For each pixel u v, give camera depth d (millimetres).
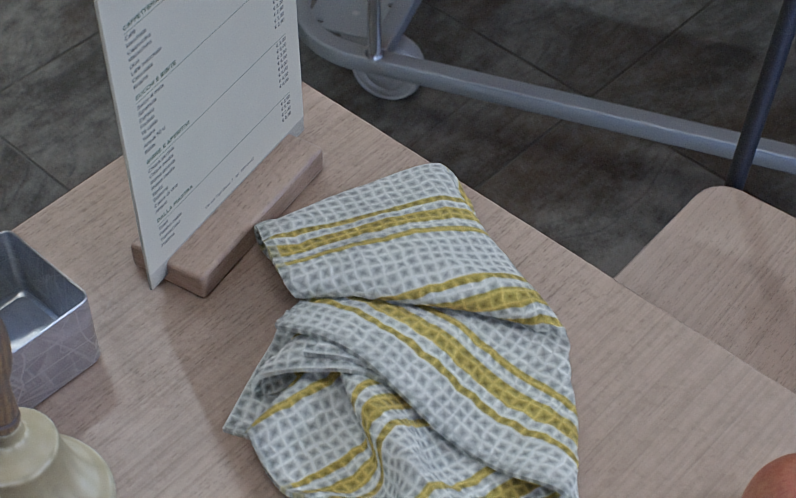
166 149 753
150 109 725
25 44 2093
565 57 2084
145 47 699
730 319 1186
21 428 667
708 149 1767
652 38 2114
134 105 711
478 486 714
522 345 766
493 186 1912
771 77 1219
